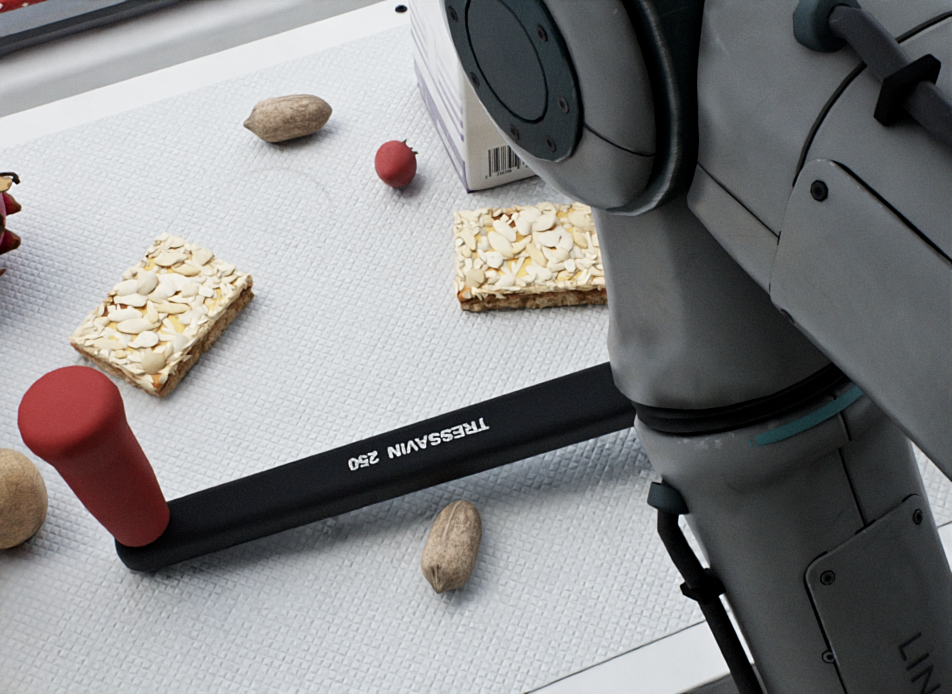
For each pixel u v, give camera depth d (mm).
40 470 769
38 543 746
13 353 810
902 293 315
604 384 731
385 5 950
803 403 419
